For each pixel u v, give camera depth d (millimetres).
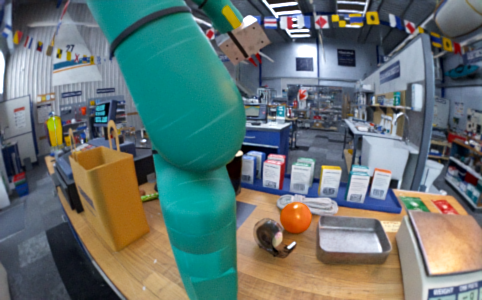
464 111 3644
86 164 403
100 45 5374
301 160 635
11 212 1112
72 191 402
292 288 260
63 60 4052
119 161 325
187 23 119
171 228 182
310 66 13235
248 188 648
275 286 269
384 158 1521
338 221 402
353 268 277
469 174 1389
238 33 419
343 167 3353
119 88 6766
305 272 293
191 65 124
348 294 221
